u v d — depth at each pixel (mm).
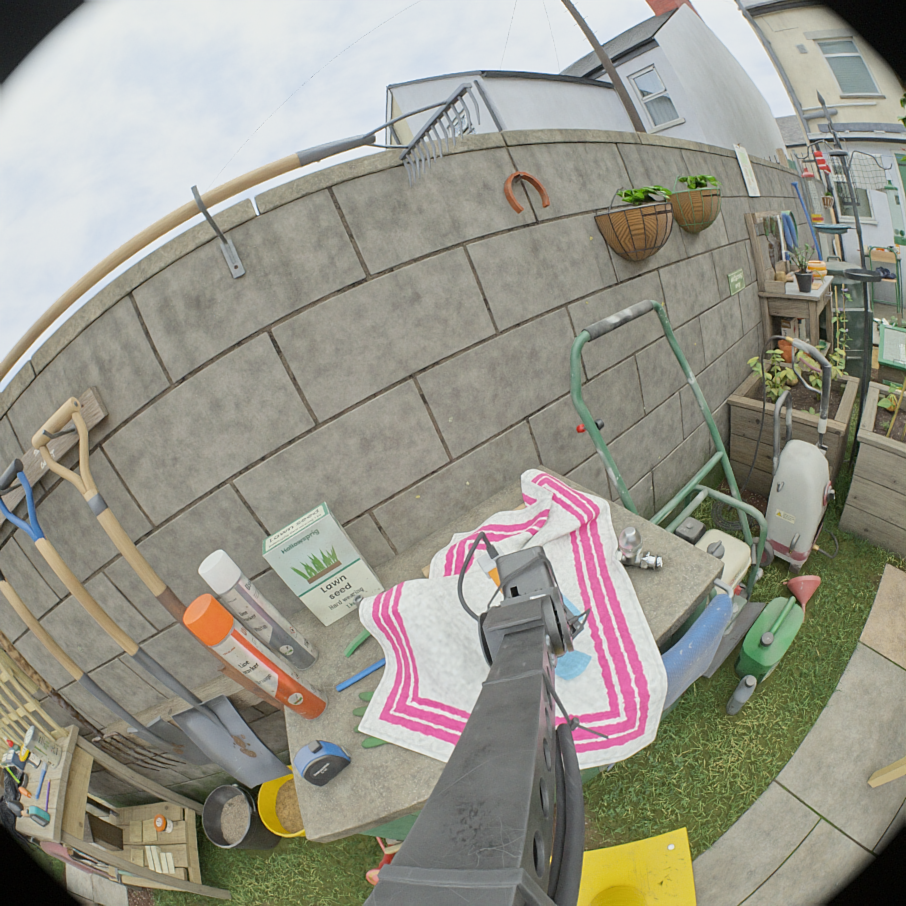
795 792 342
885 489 655
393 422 760
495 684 161
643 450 1138
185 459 596
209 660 717
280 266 574
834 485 1049
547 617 269
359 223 606
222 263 524
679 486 1319
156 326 502
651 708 363
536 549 370
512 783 75
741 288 1202
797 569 907
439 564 721
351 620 703
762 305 1316
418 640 495
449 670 457
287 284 590
